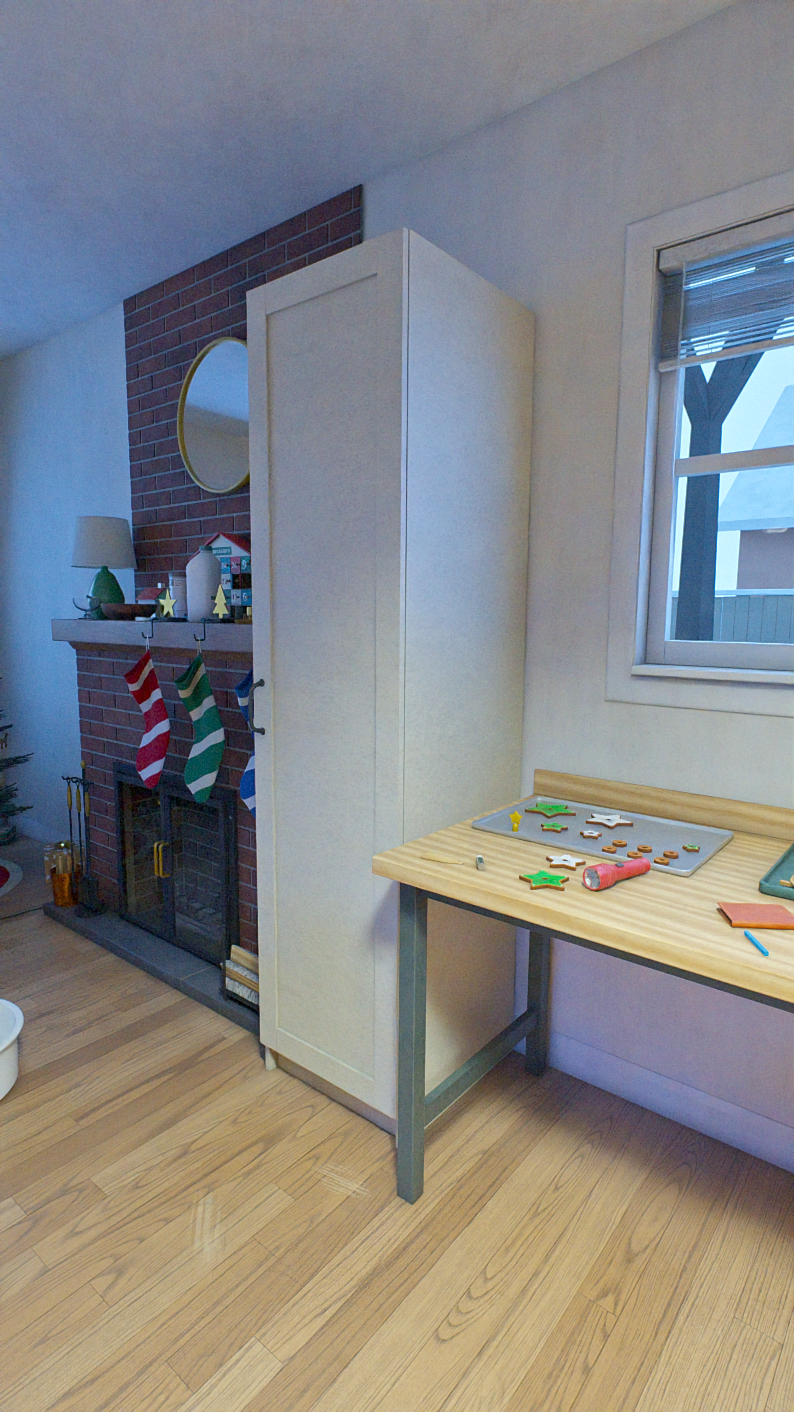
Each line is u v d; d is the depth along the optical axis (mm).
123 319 3077
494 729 1916
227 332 2649
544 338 1890
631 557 1796
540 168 1852
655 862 1439
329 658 1727
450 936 1839
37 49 1690
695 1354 1276
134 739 2794
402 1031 1558
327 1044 1867
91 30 1633
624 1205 1597
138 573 3175
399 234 1472
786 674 1583
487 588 1828
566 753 1966
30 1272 1423
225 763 2446
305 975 1896
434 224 2066
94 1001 2411
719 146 1590
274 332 1737
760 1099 1732
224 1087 1981
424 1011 1560
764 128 1533
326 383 1648
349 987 1794
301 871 1866
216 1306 1356
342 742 1727
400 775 1620
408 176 2106
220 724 2277
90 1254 1464
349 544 1651
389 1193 1624
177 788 2647
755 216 1559
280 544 1796
